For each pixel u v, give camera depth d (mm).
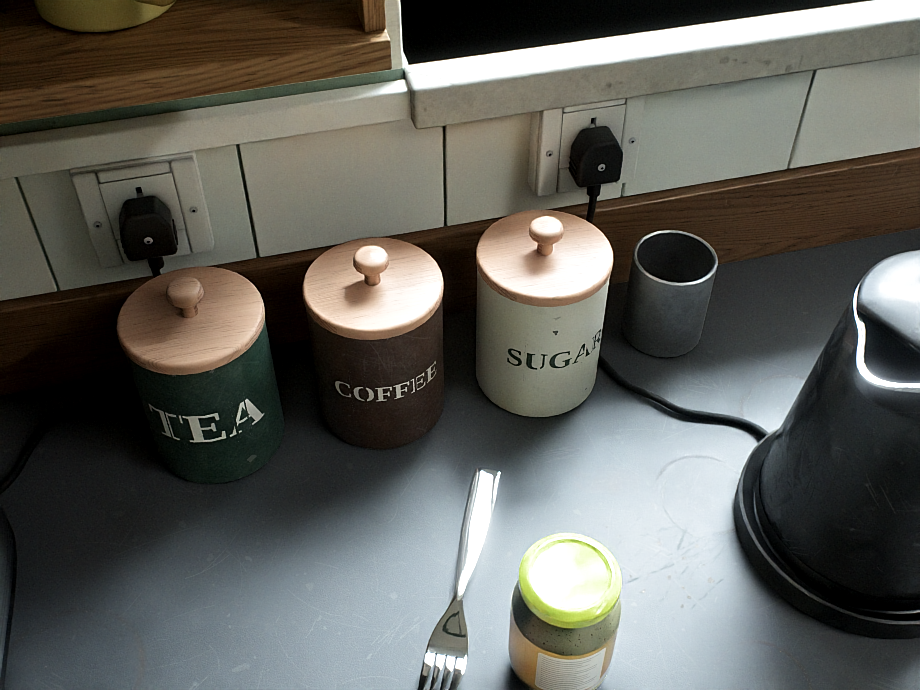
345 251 773
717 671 685
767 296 933
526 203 864
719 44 773
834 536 671
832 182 923
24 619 713
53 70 521
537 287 745
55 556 747
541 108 770
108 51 533
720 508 774
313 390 857
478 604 720
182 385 708
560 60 758
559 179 827
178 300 704
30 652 696
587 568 613
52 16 541
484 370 831
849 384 617
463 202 846
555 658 616
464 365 876
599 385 860
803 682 679
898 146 927
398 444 810
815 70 844
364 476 796
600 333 809
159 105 724
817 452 658
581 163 789
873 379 578
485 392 847
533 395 815
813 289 939
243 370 724
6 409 844
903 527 641
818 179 916
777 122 871
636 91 781
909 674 683
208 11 562
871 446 617
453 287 896
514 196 855
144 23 553
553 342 772
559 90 763
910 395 579
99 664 690
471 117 760
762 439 791
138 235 733
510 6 814
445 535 759
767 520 728
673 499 780
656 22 796
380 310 729
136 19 544
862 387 600
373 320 723
